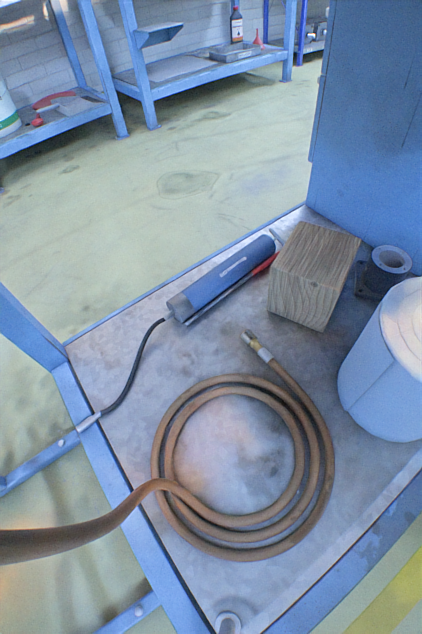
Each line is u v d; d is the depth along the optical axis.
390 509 0.422
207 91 2.000
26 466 0.655
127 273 1.022
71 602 0.522
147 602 0.497
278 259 0.546
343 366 0.524
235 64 1.714
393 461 0.460
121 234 1.148
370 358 0.399
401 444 0.473
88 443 0.522
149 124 1.662
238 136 1.540
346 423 0.503
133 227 1.166
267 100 1.812
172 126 1.692
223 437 0.510
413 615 0.462
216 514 0.431
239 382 0.565
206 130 1.617
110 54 1.802
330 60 0.553
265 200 1.190
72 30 1.591
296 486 0.443
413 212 0.596
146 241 1.109
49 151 1.679
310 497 0.432
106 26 1.678
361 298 0.649
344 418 0.508
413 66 0.444
